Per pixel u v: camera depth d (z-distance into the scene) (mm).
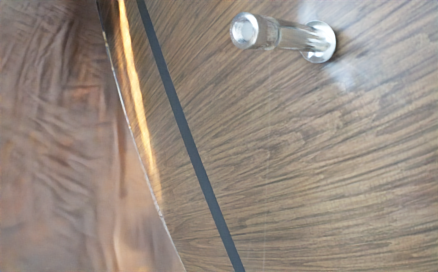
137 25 255
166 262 285
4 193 208
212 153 201
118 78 319
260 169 167
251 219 183
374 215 111
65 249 230
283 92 141
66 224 241
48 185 242
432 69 78
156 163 280
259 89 154
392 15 86
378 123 103
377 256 111
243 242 195
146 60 252
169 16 208
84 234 249
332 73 116
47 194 238
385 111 100
